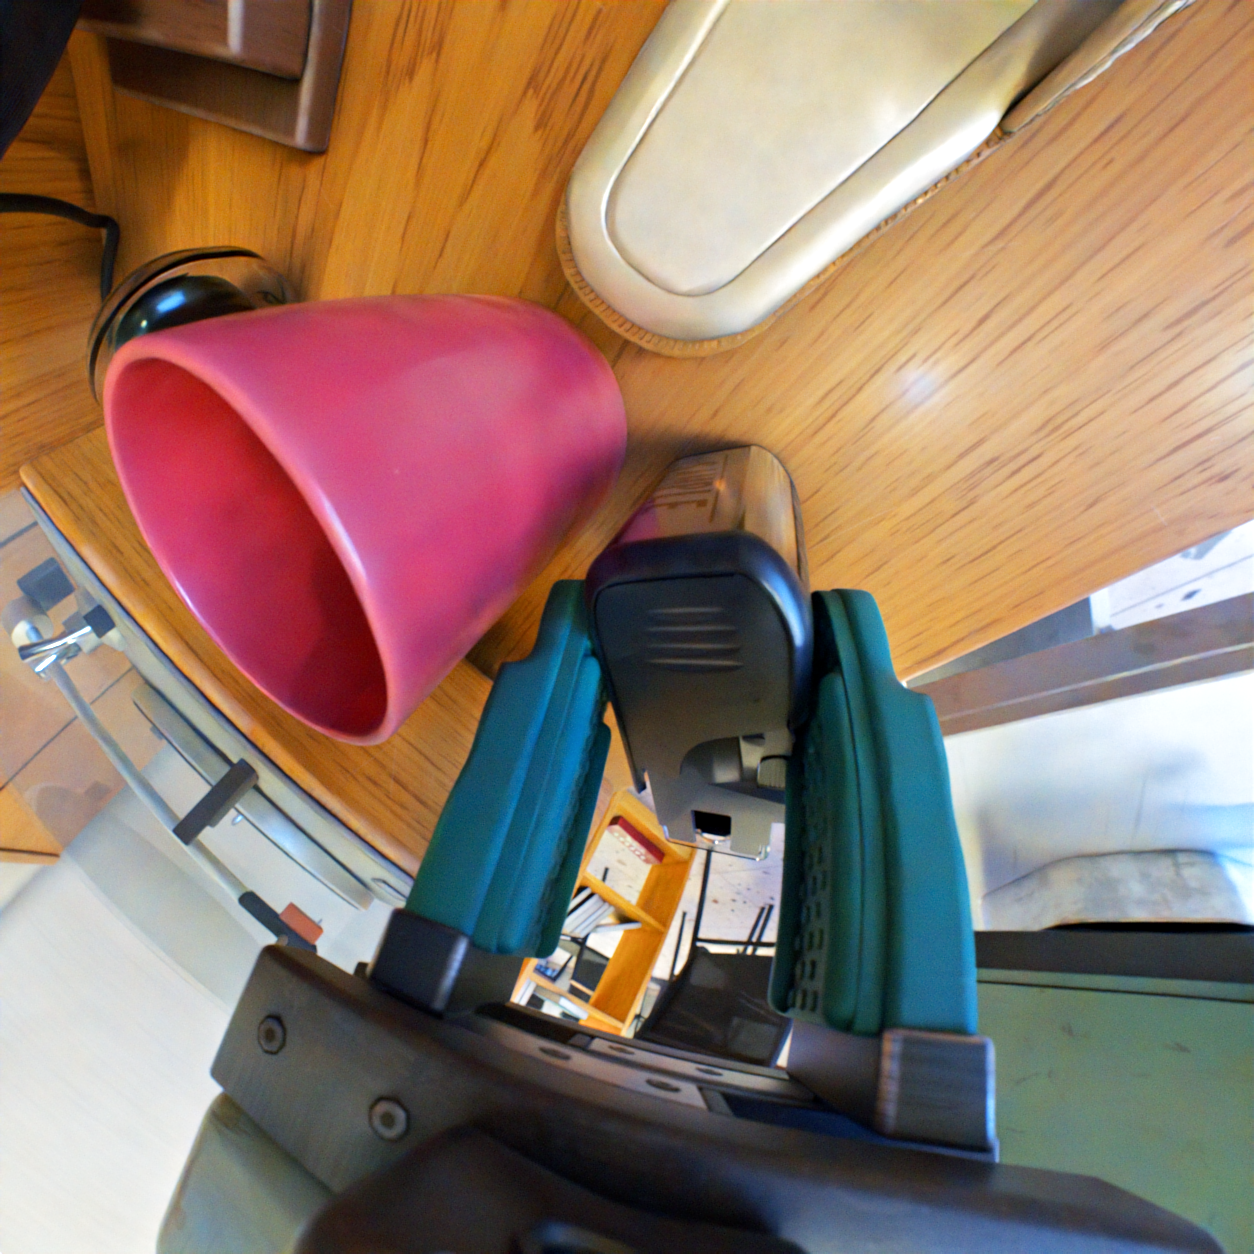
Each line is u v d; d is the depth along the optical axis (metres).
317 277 0.101
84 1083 0.359
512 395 0.058
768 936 1.800
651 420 0.093
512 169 0.060
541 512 0.070
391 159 0.066
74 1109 0.334
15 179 0.073
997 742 0.140
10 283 0.101
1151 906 0.089
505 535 0.062
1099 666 0.104
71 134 0.074
